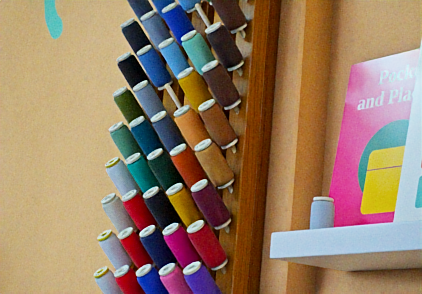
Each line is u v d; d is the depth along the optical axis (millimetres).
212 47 1313
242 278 1271
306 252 1136
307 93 1315
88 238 1620
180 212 1306
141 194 1449
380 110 1221
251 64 1318
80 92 1727
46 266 1704
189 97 1338
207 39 1407
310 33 1330
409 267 1163
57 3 1855
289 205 1279
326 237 1117
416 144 1139
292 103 1308
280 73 1338
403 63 1217
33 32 1906
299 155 1295
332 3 1360
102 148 1638
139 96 1408
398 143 1180
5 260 1820
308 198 1296
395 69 1225
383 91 1228
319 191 1308
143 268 1329
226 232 1289
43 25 1880
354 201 1203
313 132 1313
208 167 1274
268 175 1318
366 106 1242
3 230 1847
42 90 1833
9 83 1942
